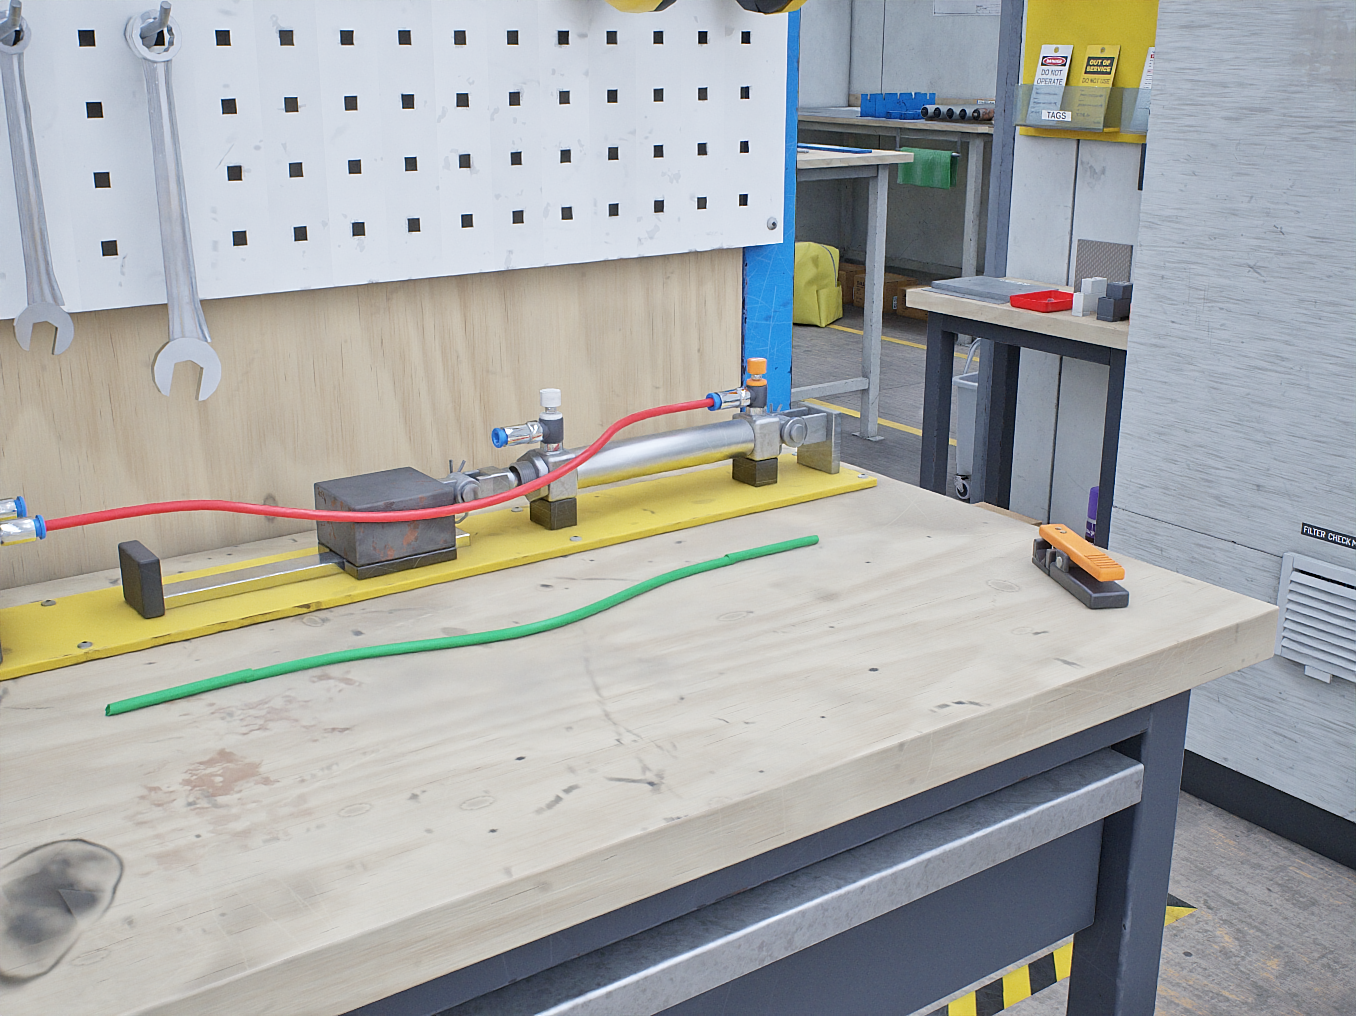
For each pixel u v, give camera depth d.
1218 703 2.337
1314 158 2.052
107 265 0.857
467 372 1.033
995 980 1.989
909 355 5.865
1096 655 0.790
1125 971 0.915
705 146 1.102
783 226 1.162
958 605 0.859
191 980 0.518
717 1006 0.740
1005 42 3.005
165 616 0.824
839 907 0.723
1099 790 0.826
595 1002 0.645
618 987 0.651
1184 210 2.233
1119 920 0.907
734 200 1.104
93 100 0.831
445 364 1.022
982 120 5.797
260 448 0.960
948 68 6.729
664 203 1.068
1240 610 0.852
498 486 0.940
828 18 7.088
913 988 0.829
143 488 0.922
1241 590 2.267
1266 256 2.137
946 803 0.774
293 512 0.839
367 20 0.910
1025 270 3.066
